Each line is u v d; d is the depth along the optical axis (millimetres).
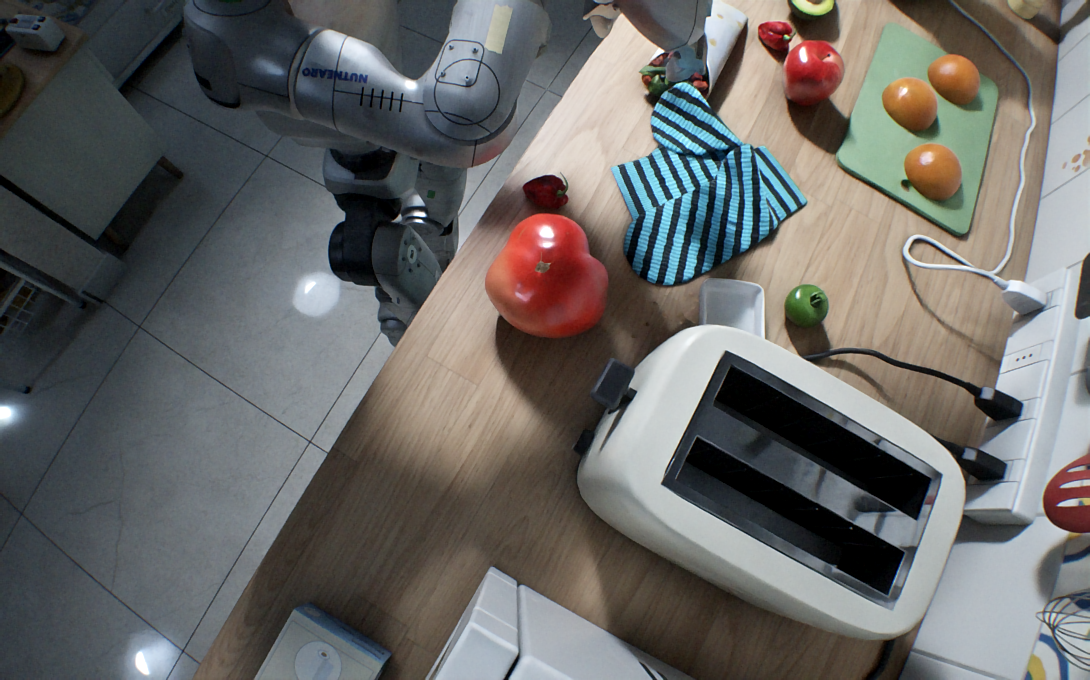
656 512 362
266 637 506
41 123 1082
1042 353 495
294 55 356
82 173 1248
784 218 632
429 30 1735
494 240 617
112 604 1269
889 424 379
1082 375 462
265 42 355
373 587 521
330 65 360
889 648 504
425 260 841
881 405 383
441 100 363
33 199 1563
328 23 437
